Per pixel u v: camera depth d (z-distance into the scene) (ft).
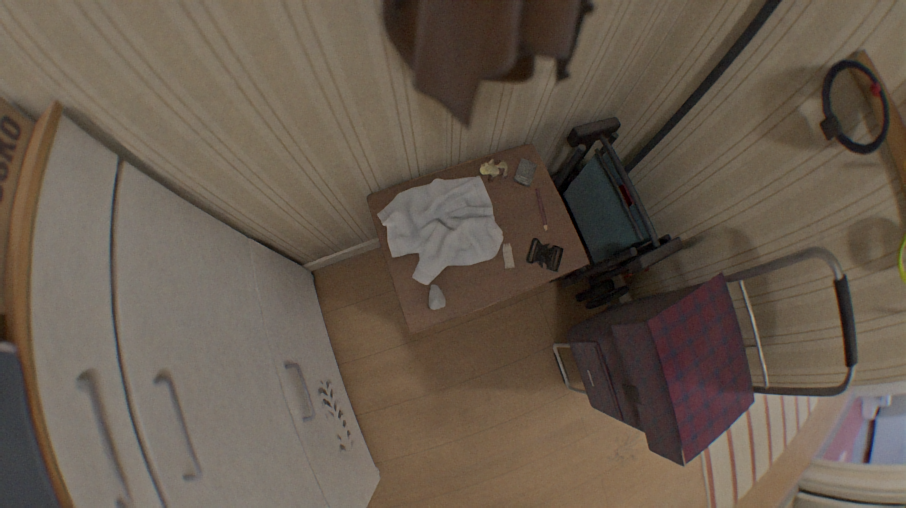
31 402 0.268
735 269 1.870
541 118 2.489
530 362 3.577
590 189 2.758
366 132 1.932
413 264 2.365
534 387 3.495
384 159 2.296
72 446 0.366
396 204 2.456
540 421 3.377
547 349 3.616
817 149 0.937
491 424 3.381
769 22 0.916
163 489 0.668
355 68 1.423
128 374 0.791
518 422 3.381
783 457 2.792
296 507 1.423
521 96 2.118
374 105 1.730
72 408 0.443
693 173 2.085
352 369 3.557
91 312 0.693
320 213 2.680
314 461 1.935
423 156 2.454
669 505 2.888
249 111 1.371
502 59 0.832
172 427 0.899
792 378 1.303
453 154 2.586
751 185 1.547
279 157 1.803
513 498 3.098
